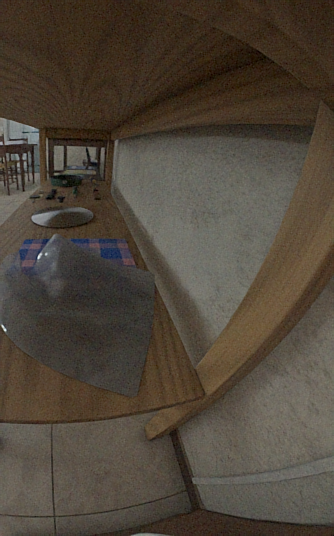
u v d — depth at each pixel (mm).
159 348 284
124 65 203
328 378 126
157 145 585
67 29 116
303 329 166
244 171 250
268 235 220
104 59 187
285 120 120
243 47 107
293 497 107
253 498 161
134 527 255
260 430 196
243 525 133
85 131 1191
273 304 138
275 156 191
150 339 297
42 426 460
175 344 292
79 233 592
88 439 452
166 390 227
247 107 153
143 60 182
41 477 337
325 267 101
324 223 92
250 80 137
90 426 486
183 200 448
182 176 443
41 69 211
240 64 139
